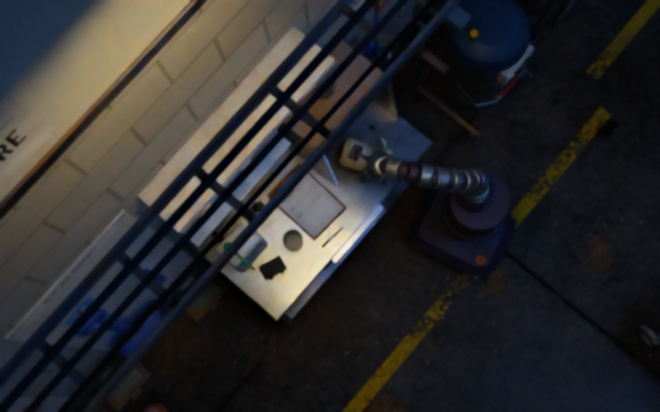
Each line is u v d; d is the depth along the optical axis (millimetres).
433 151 5149
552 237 5017
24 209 2618
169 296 1863
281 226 4184
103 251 3381
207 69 3013
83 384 1821
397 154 4229
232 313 5014
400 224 5072
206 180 1888
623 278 4953
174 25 2554
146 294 4288
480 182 3704
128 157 2978
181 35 2672
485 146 5141
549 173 5091
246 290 4131
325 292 5014
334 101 3802
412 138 4241
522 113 5170
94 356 4336
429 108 5202
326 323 4978
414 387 4886
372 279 5016
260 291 4127
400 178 3570
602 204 5041
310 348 4955
